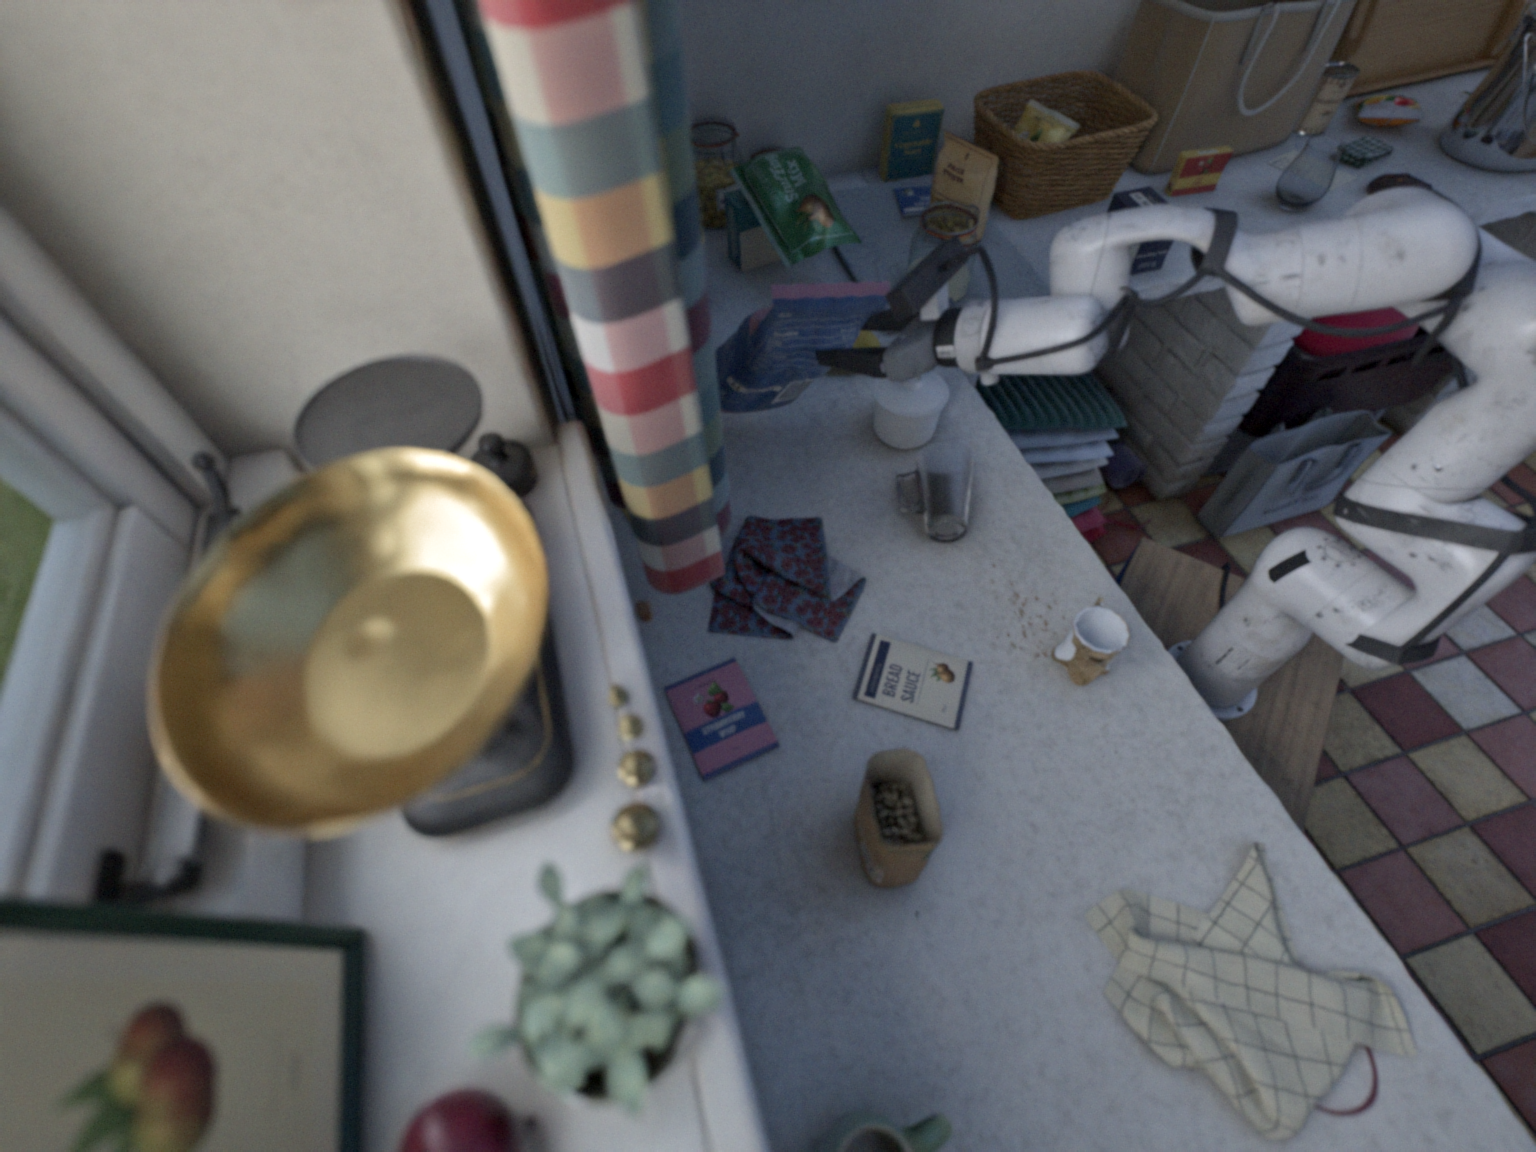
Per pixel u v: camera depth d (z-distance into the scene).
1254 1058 0.646
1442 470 0.741
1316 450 1.770
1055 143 1.319
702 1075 0.396
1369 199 0.727
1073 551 0.993
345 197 0.468
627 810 0.450
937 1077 0.663
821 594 0.948
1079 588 0.959
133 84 0.400
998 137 1.394
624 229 0.445
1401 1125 0.642
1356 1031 0.667
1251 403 1.790
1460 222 0.643
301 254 0.486
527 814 0.477
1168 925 0.729
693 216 0.519
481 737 0.330
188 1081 0.324
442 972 0.427
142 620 0.457
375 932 0.439
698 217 0.530
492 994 0.420
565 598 0.573
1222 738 0.839
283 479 0.571
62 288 0.448
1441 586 0.758
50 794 0.373
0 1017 0.277
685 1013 0.351
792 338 0.876
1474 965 1.395
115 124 0.410
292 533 0.388
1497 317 0.661
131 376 0.489
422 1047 0.406
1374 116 1.590
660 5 0.414
